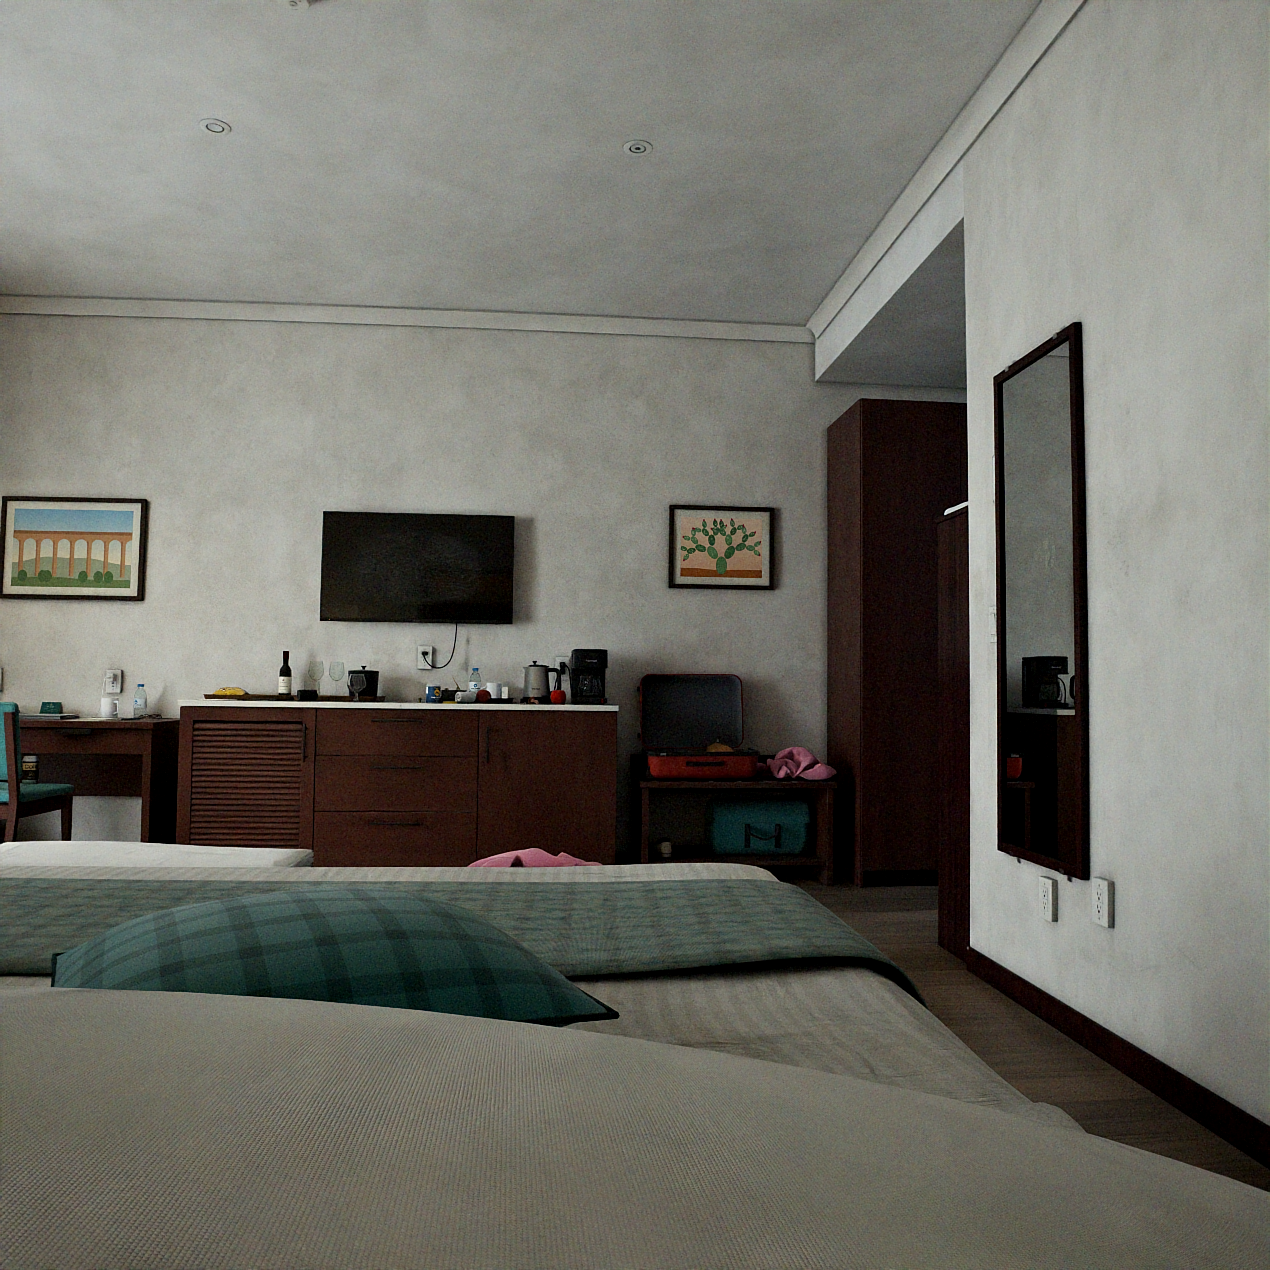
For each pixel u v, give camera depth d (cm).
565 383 532.4
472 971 78.2
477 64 313.3
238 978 72.1
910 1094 20.0
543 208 410.3
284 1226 8.9
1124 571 249.3
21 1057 12.9
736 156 367.5
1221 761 211.4
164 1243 8.4
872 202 400.8
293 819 454.2
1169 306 231.5
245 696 478.0
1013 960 303.8
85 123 345.7
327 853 454.2
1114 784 251.9
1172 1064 224.7
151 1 282.2
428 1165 10.7
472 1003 75.6
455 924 86.2
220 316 516.4
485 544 516.4
